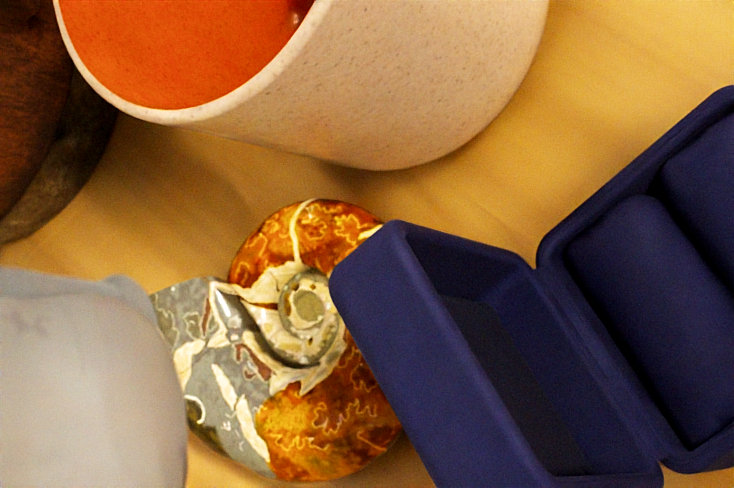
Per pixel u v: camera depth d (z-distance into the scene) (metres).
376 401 0.295
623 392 0.254
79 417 0.056
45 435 0.054
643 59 0.283
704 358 0.247
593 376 0.256
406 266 0.220
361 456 0.298
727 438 0.242
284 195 0.337
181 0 0.306
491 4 0.269
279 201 0.337
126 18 0.289
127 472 0.058
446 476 0.210
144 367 0.061
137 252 0.365
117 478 0.057
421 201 0.312
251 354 0.307
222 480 0.340
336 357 0.298
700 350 0.248
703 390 0.246
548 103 0.295
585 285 0.266
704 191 0.250
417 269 0.220
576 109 0.291
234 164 0.347
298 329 0.312
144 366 0.061
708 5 0.276
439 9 0.256
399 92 0.263
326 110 0.256
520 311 0.266
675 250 0.256
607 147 0.286
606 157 0.286
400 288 0.220
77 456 0.055
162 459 0.061
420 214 0.312
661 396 0.254
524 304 0.265
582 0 0.293
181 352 0.315
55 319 0.057
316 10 0.233
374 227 0.304
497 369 0.244
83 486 0.055
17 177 0.350
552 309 0.262
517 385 0.246
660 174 0.258
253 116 0.250
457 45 0.265
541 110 0.296
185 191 0.357
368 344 0.222
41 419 0.054
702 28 0.276
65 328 0.057
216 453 0.342
